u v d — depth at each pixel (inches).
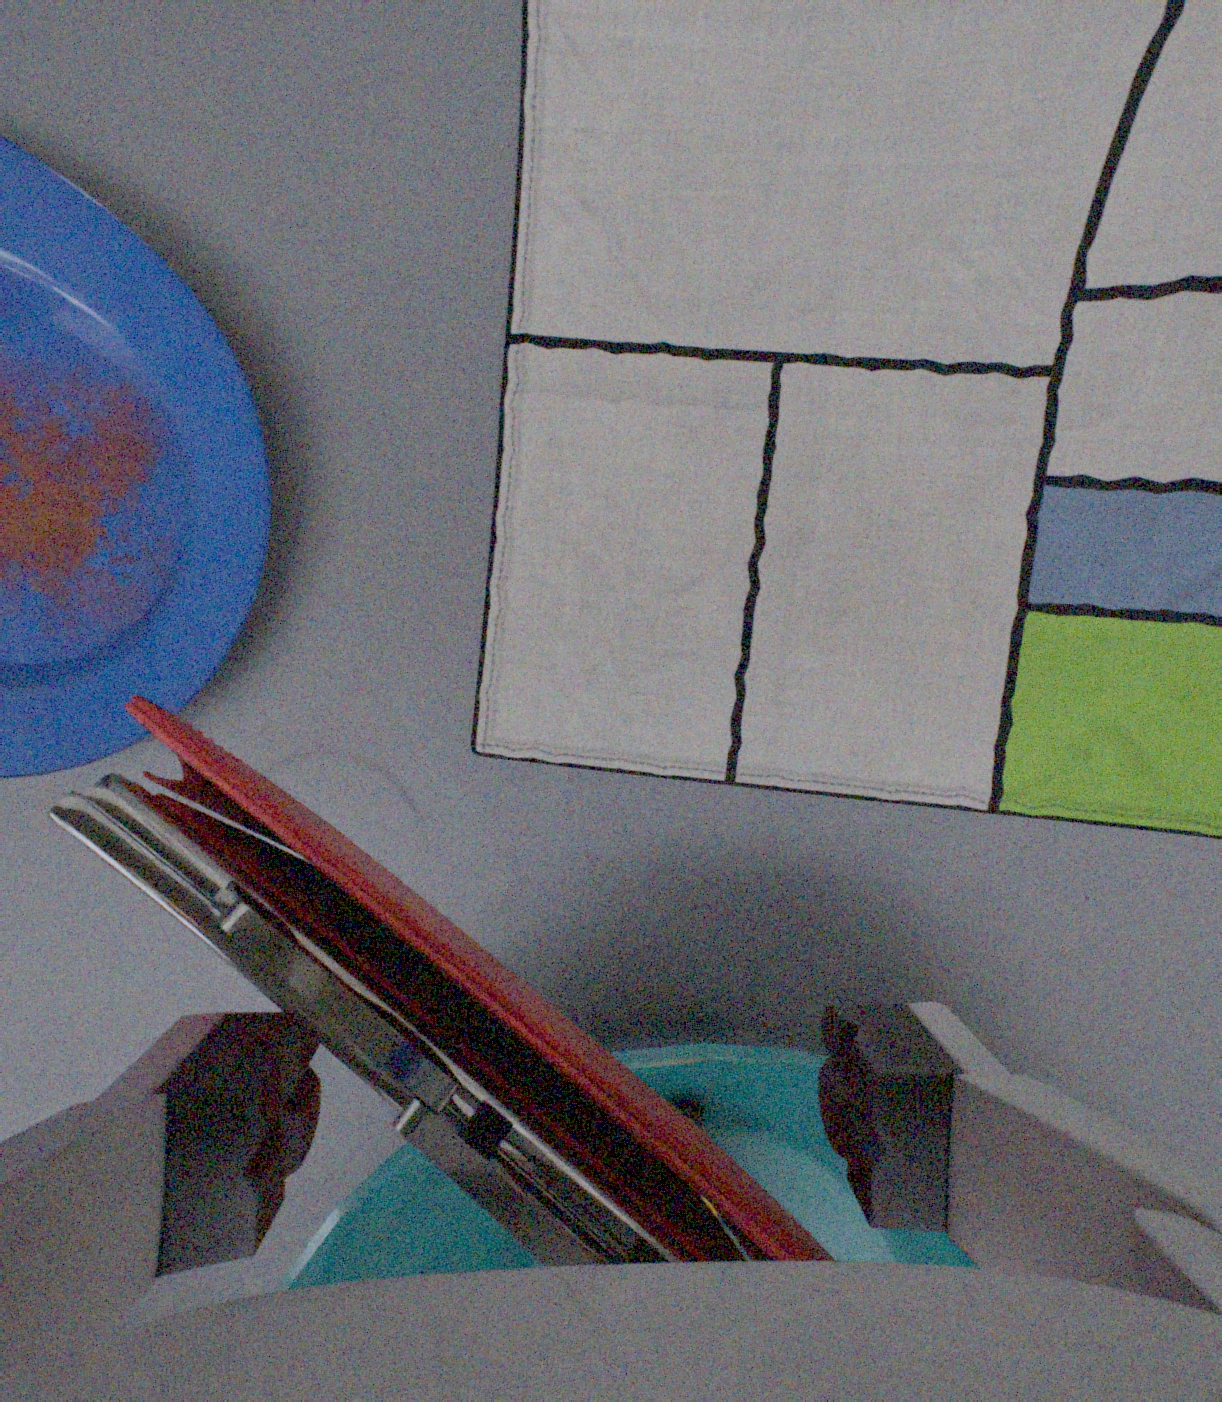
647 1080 9.92
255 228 10.55
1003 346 9.91
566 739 10.71
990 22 9.72
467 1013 4.64
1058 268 9.81
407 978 4.04
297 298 10.58
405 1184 8.79
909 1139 3.21
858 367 10.06
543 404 10.37
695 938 10.82
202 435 10.13
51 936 11.54
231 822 11.21
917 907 10.55
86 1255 2.85
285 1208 11.58
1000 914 10.48
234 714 11.09
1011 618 10.15
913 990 10.64
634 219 10.14
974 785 10.34
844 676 10.36
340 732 10.99
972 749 10.31
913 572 10.20
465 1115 3.06
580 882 10.89
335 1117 11.43
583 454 10.41
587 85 10.07
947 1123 3.20
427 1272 10.21
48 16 10.57
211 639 10.25
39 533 10.84
